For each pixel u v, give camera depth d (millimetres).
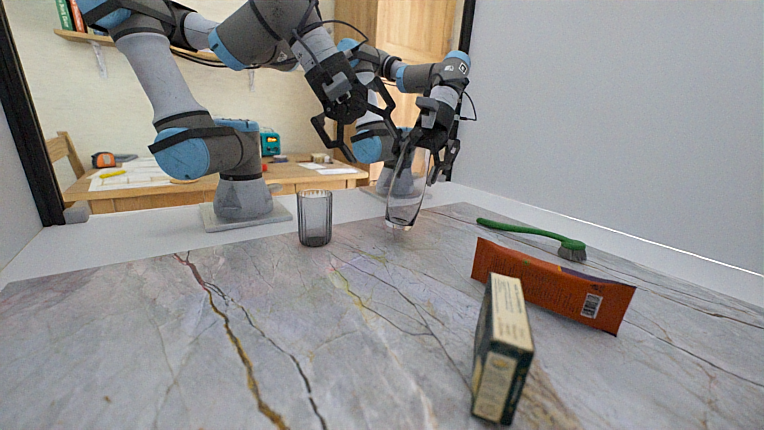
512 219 781
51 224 558
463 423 250
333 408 255
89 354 290
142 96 1561
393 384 281
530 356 221
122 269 434
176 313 353
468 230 682
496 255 428
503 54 943
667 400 285
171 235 558
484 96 1020
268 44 441
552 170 865
